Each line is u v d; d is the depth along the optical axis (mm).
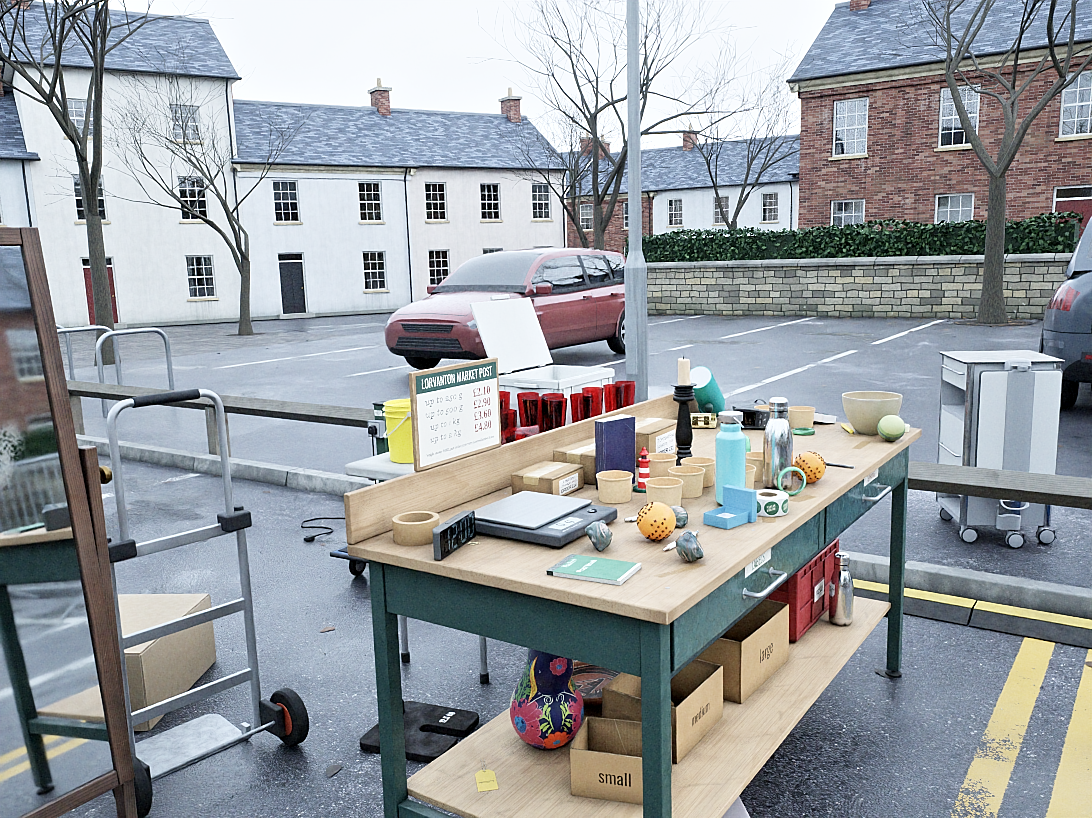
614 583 1702
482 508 2081
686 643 1711
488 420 2351
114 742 2074
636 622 1652
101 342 8833
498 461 2389
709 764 2174
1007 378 4263
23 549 1935
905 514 3063
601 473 2302
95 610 2046
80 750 2021
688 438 2546
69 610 2009
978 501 4476
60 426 1994
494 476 2380
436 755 2695
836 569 2922
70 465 2009
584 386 3755
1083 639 3365
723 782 2100
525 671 2243
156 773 2527
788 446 2303
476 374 2297
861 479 2493
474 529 2007
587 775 2047
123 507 2465
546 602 1758
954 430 4601
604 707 2269
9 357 1923
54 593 1984
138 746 2839
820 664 2672
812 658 2711
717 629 1827
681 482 2197
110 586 2094
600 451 2352
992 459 4336
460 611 1886
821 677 2592
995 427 4309
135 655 2893
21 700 1925
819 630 2905
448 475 2228
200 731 2914
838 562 2910
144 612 3225
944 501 4822
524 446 2480
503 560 1855
